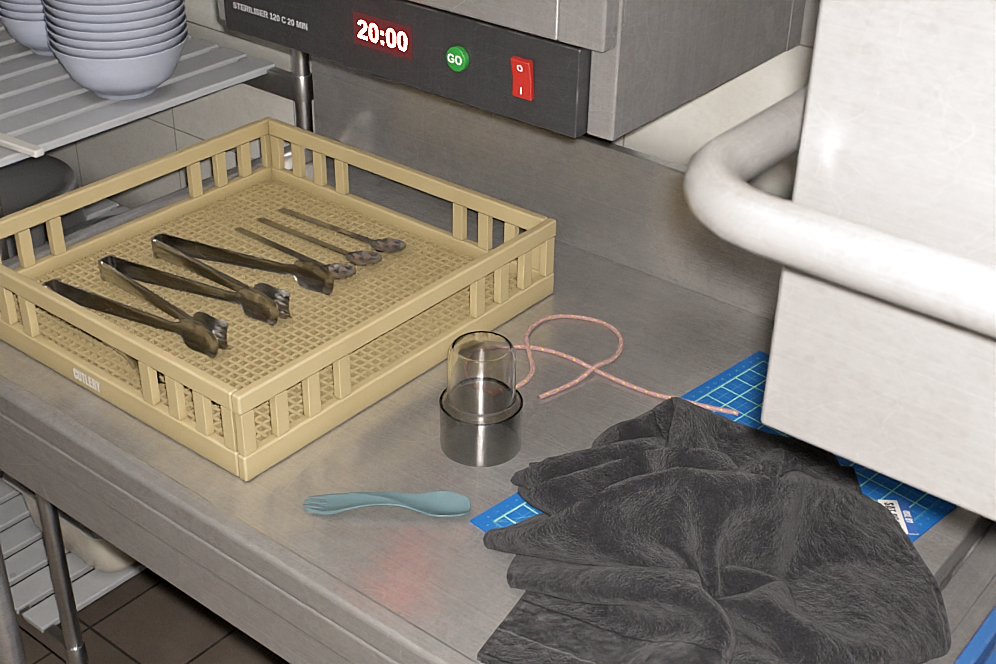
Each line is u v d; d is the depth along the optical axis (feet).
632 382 4.840
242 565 3.964
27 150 5.582
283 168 6.160
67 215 7.465
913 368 2.161
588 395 4.763
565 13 3.865
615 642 3.690
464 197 5.447
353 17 4.458
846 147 2.082
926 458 2.213
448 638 3.714
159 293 5.257
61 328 5.022
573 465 4.129
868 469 4.397
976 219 1.992
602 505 3.760
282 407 4.316
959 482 2.191
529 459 4.432
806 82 4.877
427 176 5.554
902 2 1.933
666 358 4.983
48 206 5.288
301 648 3.950
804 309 2.250
